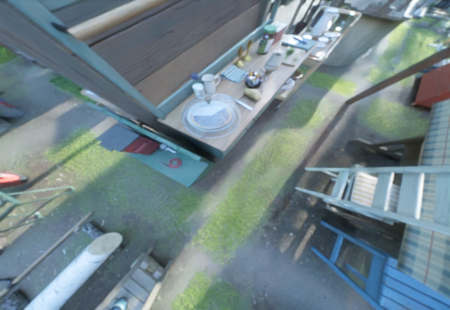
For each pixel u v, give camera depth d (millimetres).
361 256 974
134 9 184
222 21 514
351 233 1033
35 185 1207
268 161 1280
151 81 439
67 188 1193
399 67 1818
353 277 927
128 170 1257
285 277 930
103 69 240
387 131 1404
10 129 1458
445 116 741
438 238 486
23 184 1211
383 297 576
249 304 876
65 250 1005
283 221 1071
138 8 187
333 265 804
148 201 1141
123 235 1041
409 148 1012
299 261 966
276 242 1014
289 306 871
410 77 1736
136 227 1064
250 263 963
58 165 1283
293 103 1574
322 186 1177
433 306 563
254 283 918
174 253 992
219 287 909
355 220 922
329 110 1527
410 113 1498
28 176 1242
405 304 566
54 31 171
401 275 605
